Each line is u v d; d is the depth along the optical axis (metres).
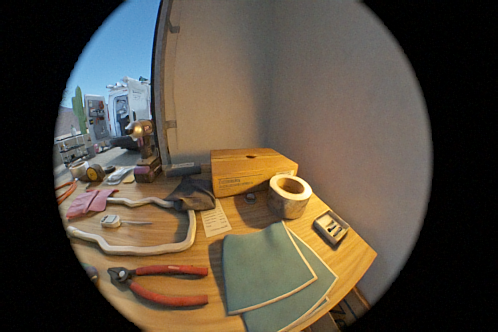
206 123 0.680
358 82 0.196
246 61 0.593
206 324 0.065
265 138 0.819
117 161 2.041
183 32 0.430
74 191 0.169
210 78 0.586
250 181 0.324
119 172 0.320
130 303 0.055
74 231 0.076
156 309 0.064
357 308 0.103
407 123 0.099
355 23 0.132
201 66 0.545
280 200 0.244
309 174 0.433
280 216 0.254
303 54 0.374
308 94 0.401
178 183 0.355
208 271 0.135
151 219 0.204
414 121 0.084
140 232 0.166
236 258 0.153
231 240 0.179
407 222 0.089
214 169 0.302
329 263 0.135
